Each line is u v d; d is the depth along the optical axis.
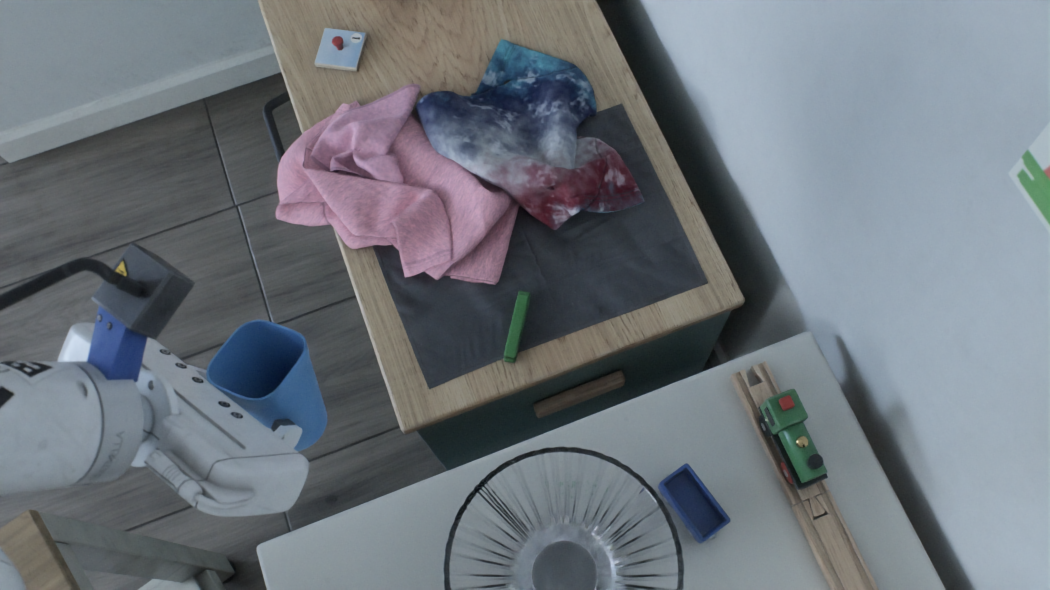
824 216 0.918
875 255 0.843
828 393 0.956
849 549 0.891
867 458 0.931
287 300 1.568
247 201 1.637
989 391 0.737
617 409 0.956
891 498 0.916
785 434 0.882
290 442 0.673
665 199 1.103
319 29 1.206
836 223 0.898
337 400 1.503
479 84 1.169
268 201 1.636
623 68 1.171
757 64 0.943
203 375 0.691
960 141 0.655
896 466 0.968
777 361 0.969
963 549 0.885
